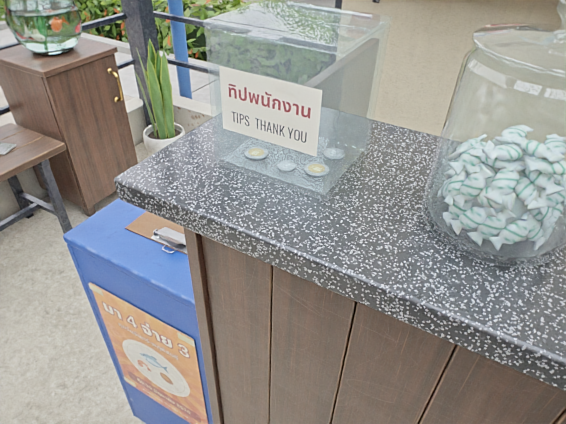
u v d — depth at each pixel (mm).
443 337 309
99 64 1740
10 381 1362
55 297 1635
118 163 2010
